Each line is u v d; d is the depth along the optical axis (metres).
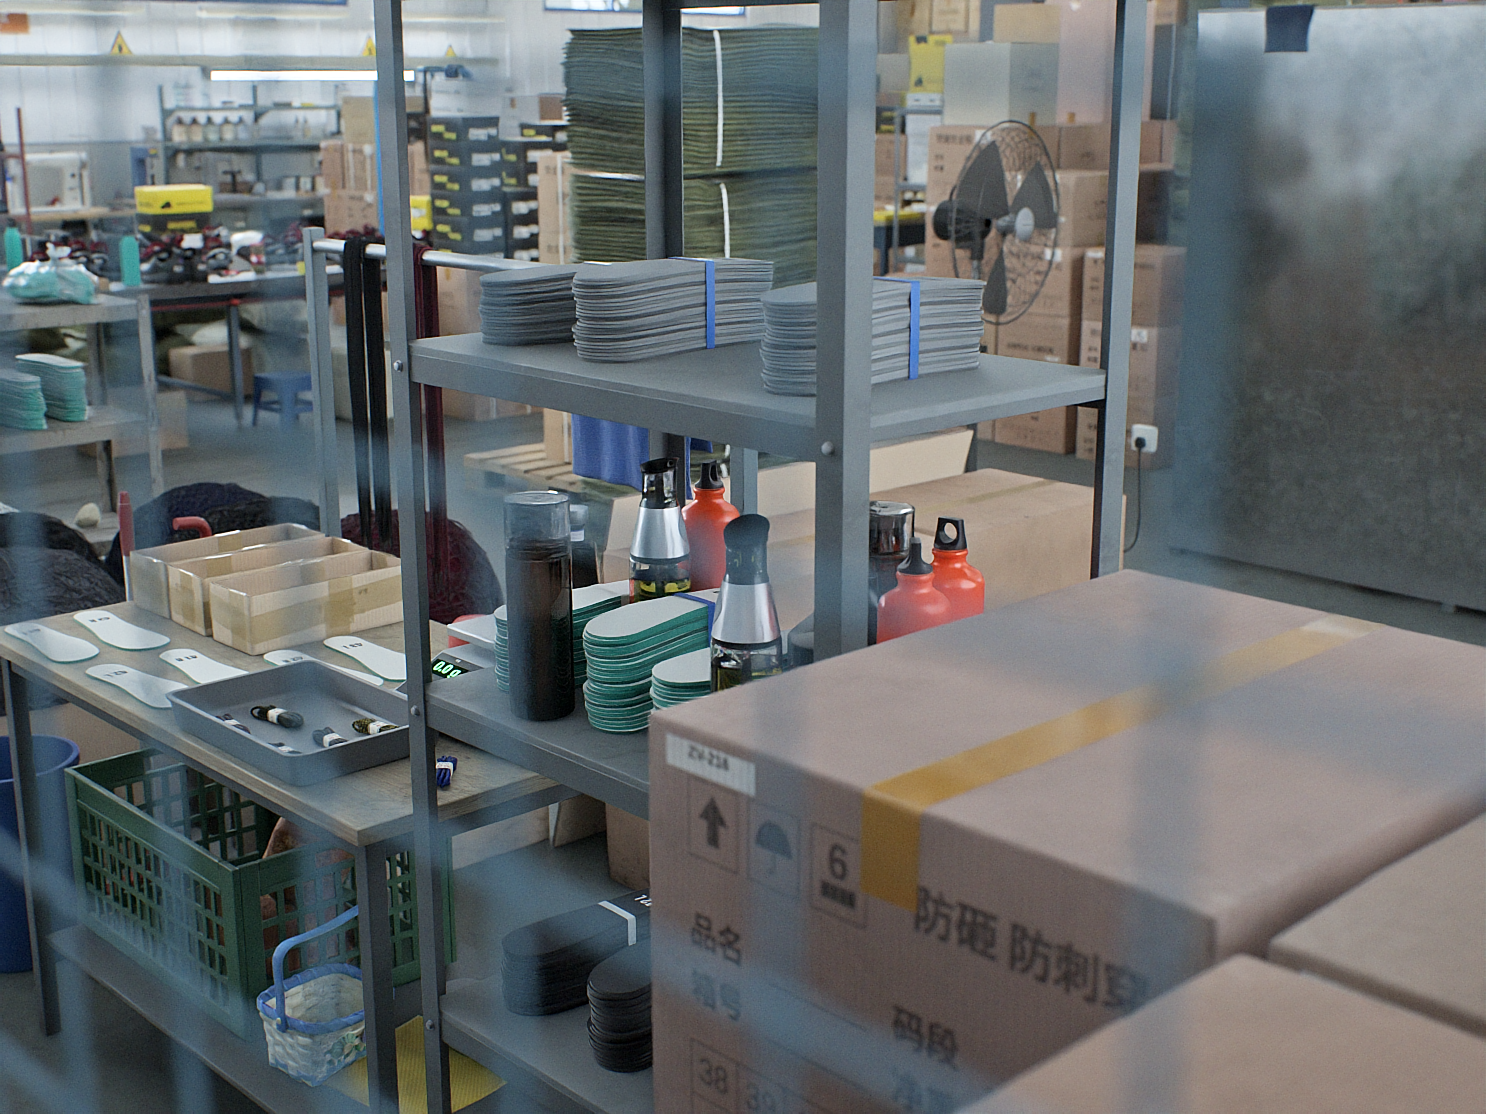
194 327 11.305
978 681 1.393
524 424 9.280
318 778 0.274
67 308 4.877
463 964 3.208
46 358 5.135
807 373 1.761
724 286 2.087
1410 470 6.002
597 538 0.215
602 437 2.916
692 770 1.300
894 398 1.763
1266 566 6.561
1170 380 8.126
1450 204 5.754
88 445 8.532
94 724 3.896
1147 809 1.148
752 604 1.872
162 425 8.612
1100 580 1.668
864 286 1.628
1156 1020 0.171
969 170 5.823
